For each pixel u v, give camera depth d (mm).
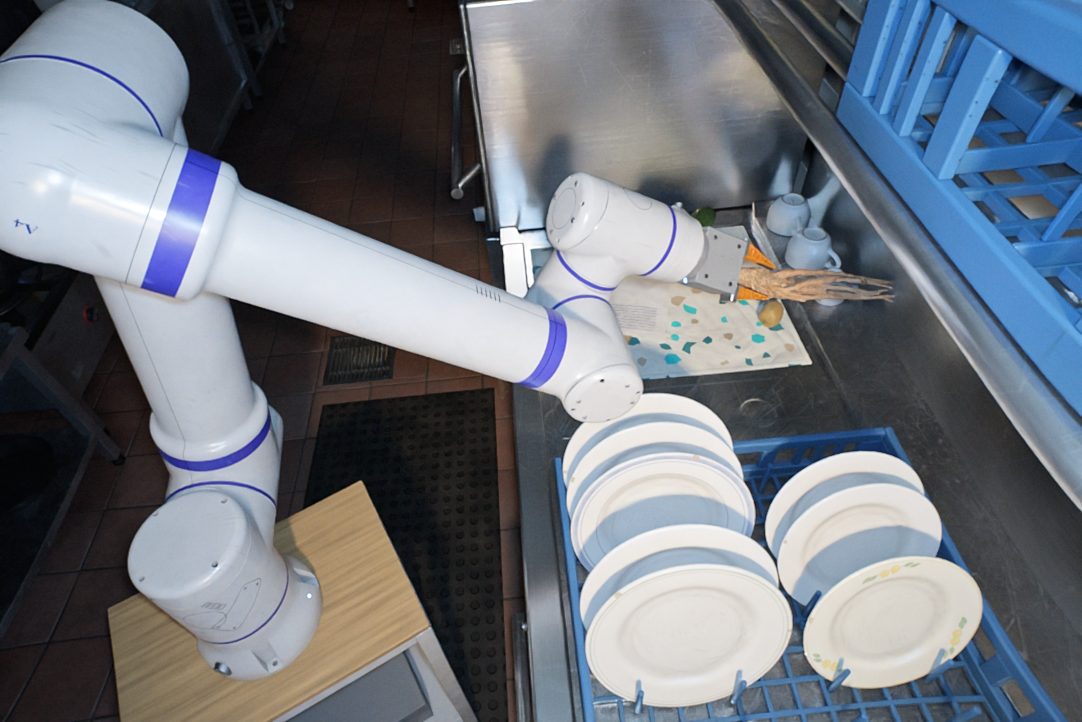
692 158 1393
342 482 2085
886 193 435
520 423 1103
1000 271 343
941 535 834
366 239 624
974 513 934
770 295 970
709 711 795
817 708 787
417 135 3591
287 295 580
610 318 811
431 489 2041
